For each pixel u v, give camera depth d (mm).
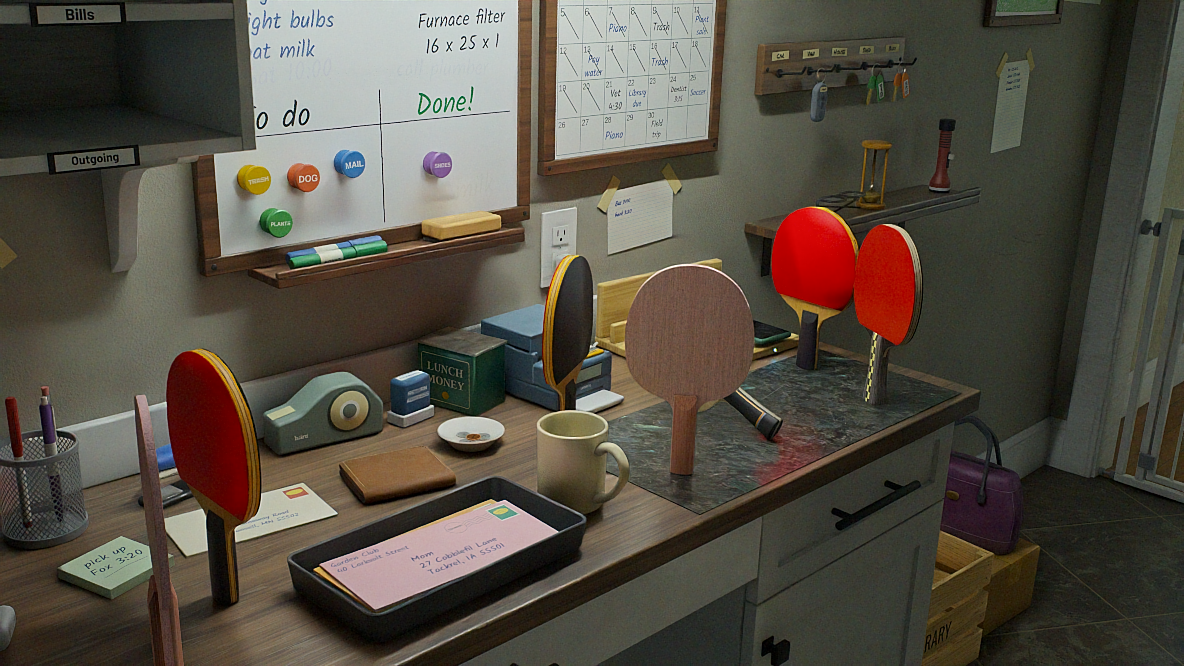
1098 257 3064
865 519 1603
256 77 1336
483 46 1552
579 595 1160
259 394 1437
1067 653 2397
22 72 1163
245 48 1044
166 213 1313
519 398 1610
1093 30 2859
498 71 1580
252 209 1374
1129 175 2969
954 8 2382
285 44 1351
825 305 1699
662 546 1237
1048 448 3277
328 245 1436
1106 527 2936
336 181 1445
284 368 1472
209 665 1001
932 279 2600
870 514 1550
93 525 1231
